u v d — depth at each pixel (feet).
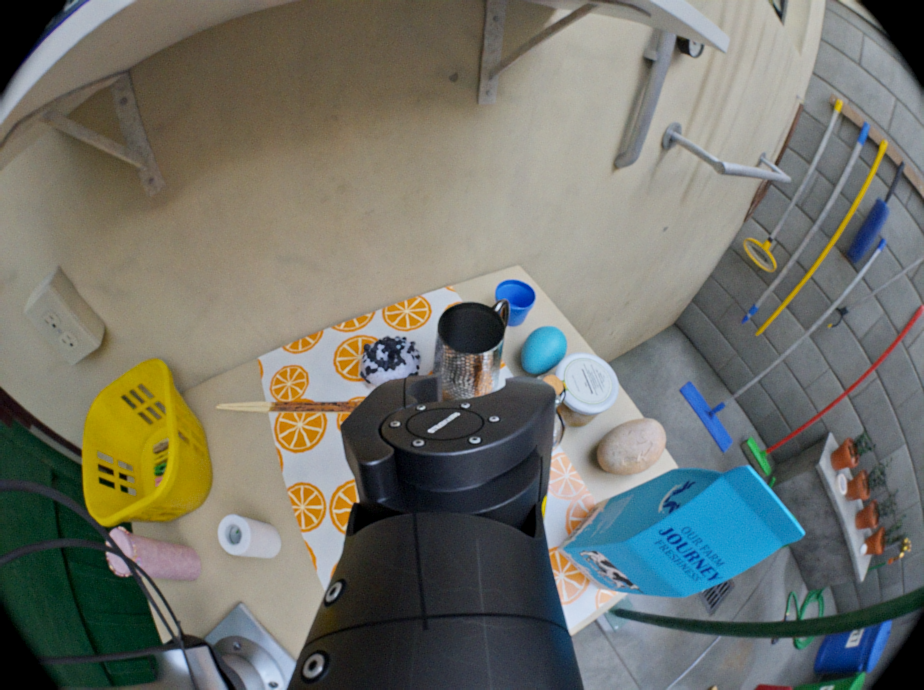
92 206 0.505
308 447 1.246
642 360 5.187
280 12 0.468
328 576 0.961
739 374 4.618
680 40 0.909
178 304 1.019
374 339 1.576
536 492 0.323
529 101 1.110
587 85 1.120
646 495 0.766
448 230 1.516
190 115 0.567
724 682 1.899
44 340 0.568
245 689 0.474
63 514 0.659
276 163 0.875
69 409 0.841
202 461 1.037
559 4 0.637
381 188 1.172
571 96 1.150
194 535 0.941
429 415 0.376
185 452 0.905
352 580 0.184
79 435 0.970
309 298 1.412
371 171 1.091
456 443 0.307
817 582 2.246
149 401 1.056
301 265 1.256
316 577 0.954
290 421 1.302
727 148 1.951
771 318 3.597
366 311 1.672
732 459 4.143
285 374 1.430
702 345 5.277
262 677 0.592
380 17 0.625
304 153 0.903
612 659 2.564
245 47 0.505
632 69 1.092
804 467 3.010
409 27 0.691
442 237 1.534
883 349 1.771
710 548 0.484
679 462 4.147
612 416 1.414
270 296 1.282
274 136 0.797
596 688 2.323
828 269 2.490
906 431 1.289
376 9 0.595
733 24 0.819
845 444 2.310
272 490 1.124
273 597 0.874
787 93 1.508
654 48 0.992
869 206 1.456
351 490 1.165
